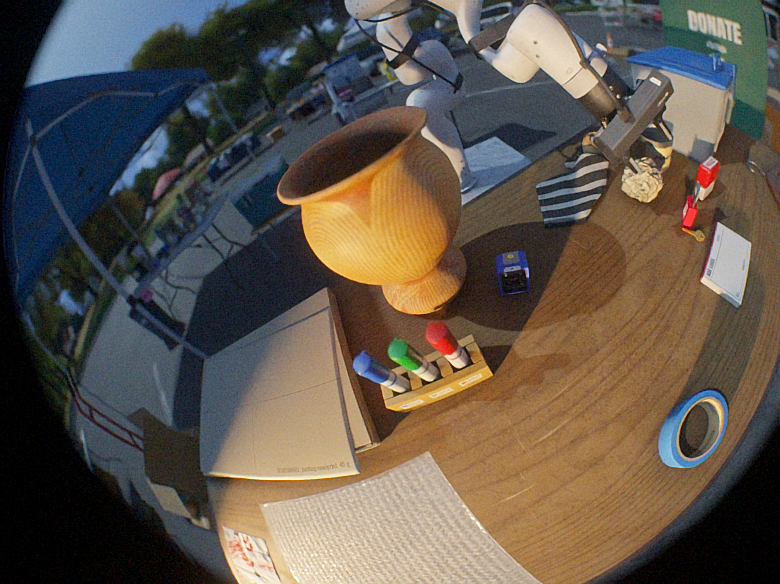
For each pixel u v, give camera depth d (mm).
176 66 12455
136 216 28185
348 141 368
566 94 2601
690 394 130
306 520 156
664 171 399
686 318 205
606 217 401
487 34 330
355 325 443
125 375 1569
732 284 168
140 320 1633
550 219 454
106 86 566
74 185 1047
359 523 157
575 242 396
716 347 142
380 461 238
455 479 196
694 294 217
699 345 165
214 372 400
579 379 239
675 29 621
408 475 214
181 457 320
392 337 398
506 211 521
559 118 2210
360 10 396
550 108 2442
